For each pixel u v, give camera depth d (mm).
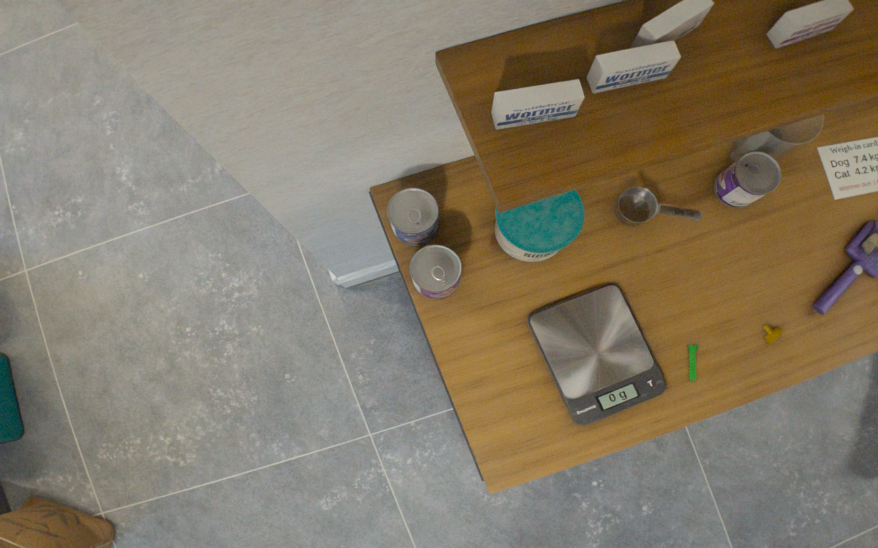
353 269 2007
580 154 819
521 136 822
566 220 1156
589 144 821
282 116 882
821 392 2117
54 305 2156
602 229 1285
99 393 2115
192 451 2091
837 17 798
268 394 2117
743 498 2069
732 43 842
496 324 1260
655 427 1232
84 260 2178
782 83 834
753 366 1248
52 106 2258
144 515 2060
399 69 859
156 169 2222
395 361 2133
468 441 1249
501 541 2053
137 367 2128
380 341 2142
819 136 1314
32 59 2285
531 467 1222
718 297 1267
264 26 665
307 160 1063
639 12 847
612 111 827
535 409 1238
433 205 1183
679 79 834
